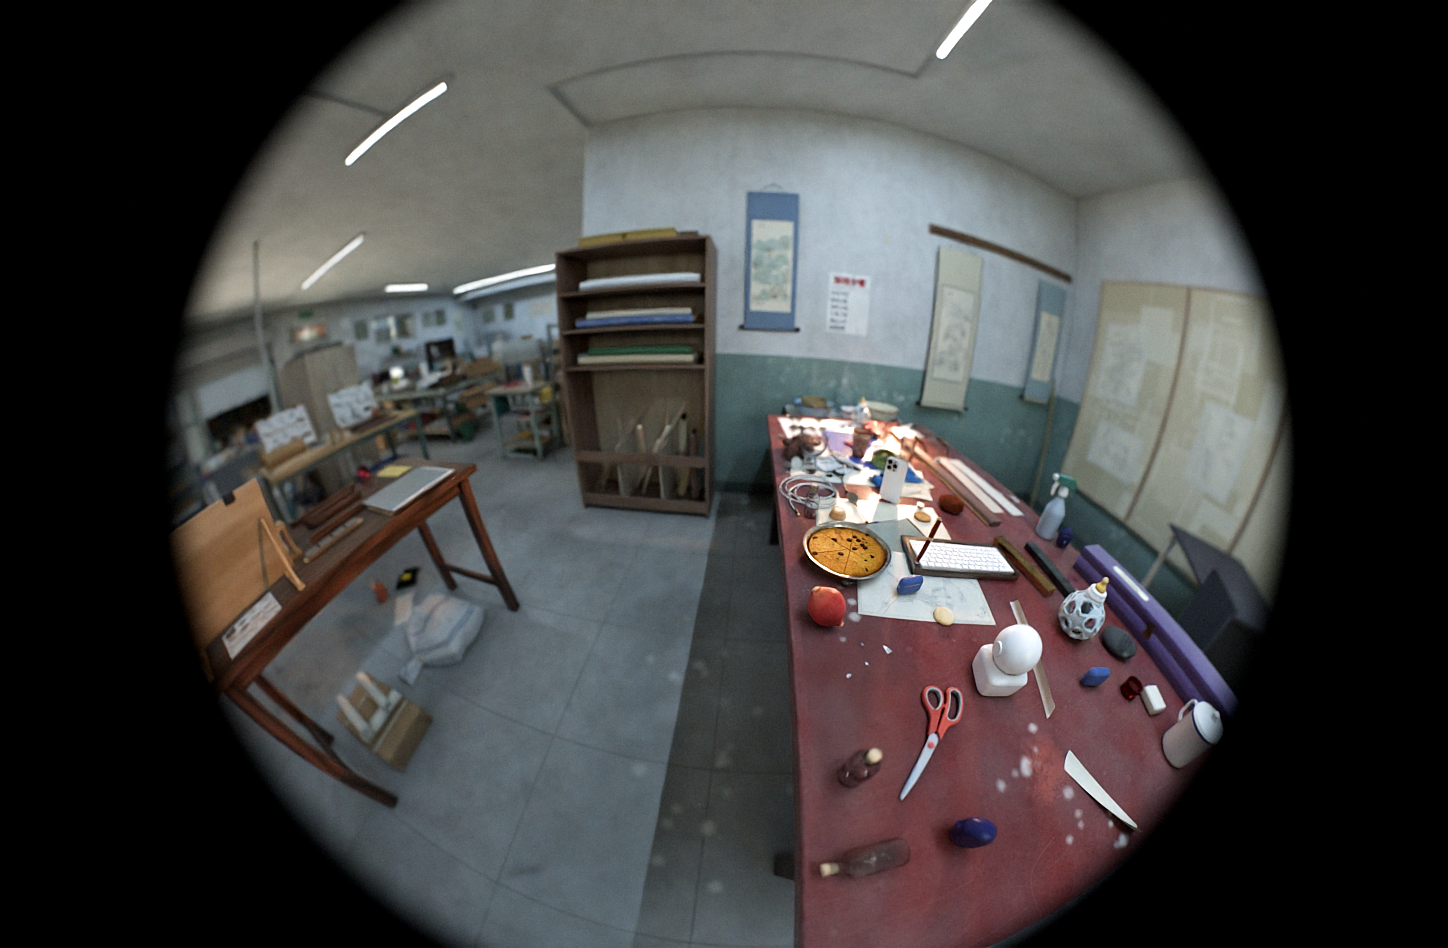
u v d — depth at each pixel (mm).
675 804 680
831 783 284
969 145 1282
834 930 104
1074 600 406
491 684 968
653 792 712
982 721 316
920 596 590
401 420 1729
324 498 1947
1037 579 552
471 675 977
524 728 837
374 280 3285
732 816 650
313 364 1274
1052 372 1858
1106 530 1402
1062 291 1571
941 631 499
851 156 1506
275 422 872
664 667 1195
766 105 1377
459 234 2920
